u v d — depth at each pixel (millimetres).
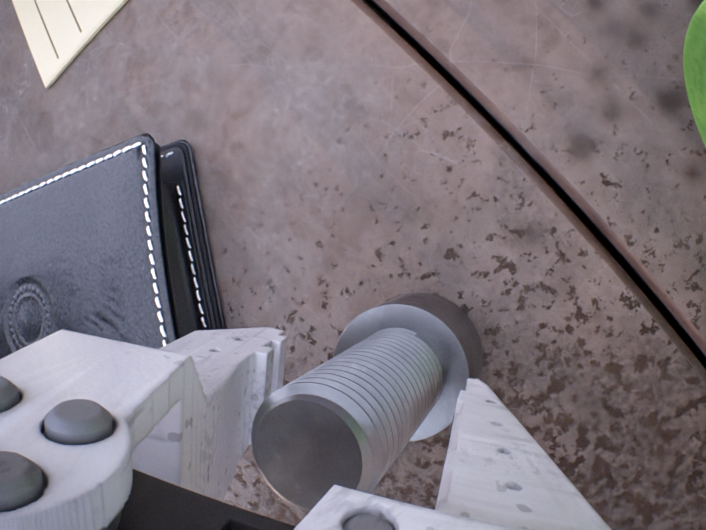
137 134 164
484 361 131
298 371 149
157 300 134
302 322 148
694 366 115
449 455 68
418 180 134
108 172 144
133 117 164
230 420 86
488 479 62
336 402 75
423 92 132
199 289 152
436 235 134
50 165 178
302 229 146
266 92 147
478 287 131
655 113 114
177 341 97
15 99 184
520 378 129
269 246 150
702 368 115
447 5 128
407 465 140
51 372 51
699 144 111
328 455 74
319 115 142
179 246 153
